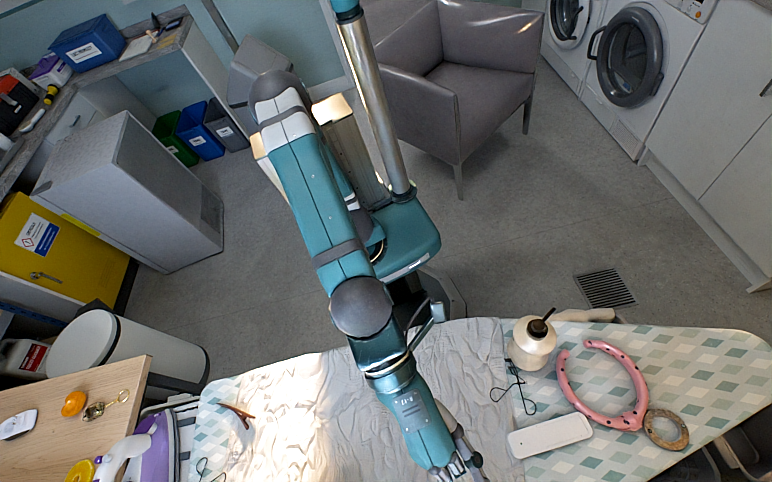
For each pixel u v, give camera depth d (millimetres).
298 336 1795
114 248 2223
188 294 2156
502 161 2075
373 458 622
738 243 1338
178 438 758
